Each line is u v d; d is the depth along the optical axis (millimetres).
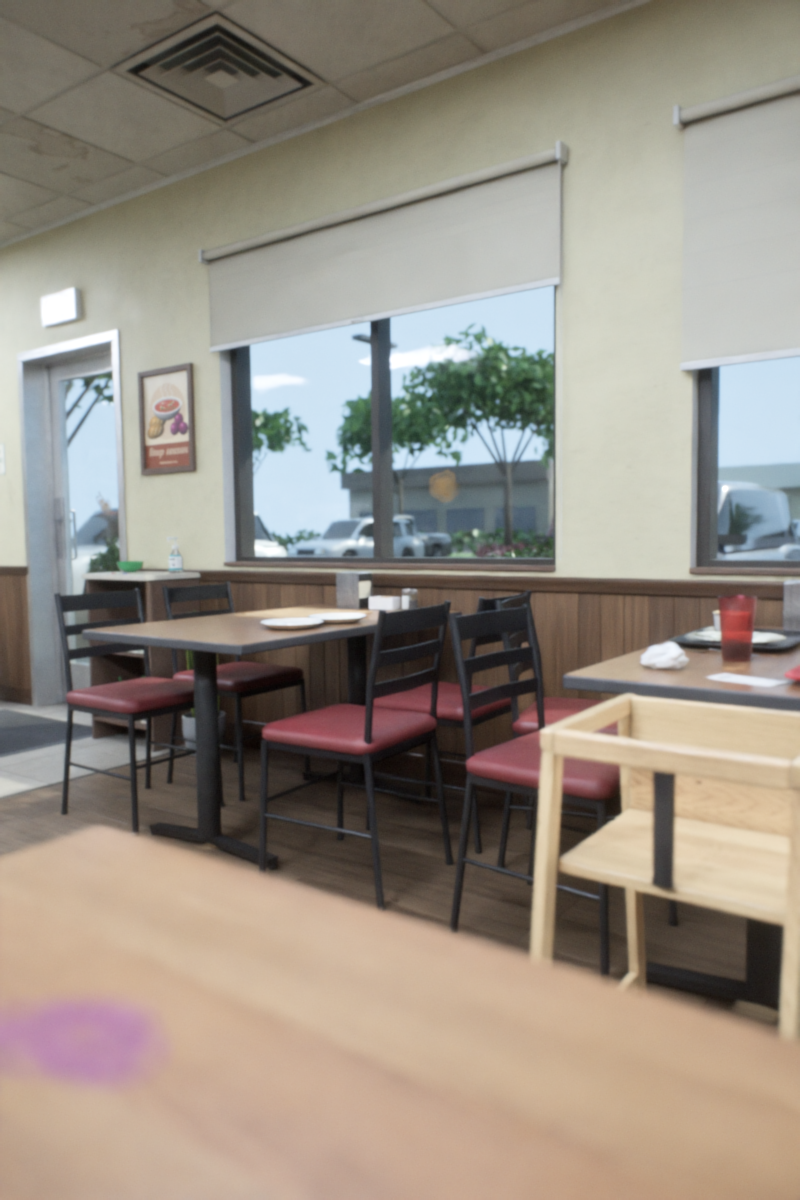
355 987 584
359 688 3453
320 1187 406
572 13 2992
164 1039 526
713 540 3002
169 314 4400
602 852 1414
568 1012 551
